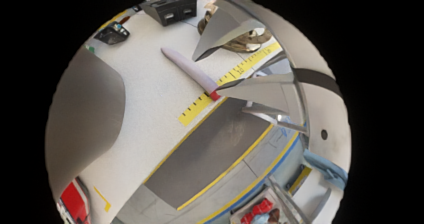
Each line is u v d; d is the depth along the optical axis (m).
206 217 1.348
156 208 1.305
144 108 0.154
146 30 0.108
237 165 1.160
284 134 1.081
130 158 0.174
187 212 1.318
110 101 0.101
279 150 1.130
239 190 1.243
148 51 0.128
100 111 0.085
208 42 0.063
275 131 1.073
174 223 1.384
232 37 0.056
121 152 0.171
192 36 0.122
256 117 1.032
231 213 1.248
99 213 0.228
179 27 0.113
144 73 0.140
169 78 0.144
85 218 0.157
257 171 1.187
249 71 0.141
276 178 1.228
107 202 0.205
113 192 0.195
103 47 0.100
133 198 1.271
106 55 0.114
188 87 0.149
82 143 0.065
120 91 0.125
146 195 1.250
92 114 0.071
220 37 0.051
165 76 0.143
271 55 0.127
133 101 0.151
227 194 1.252
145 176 0.182
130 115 0.156
